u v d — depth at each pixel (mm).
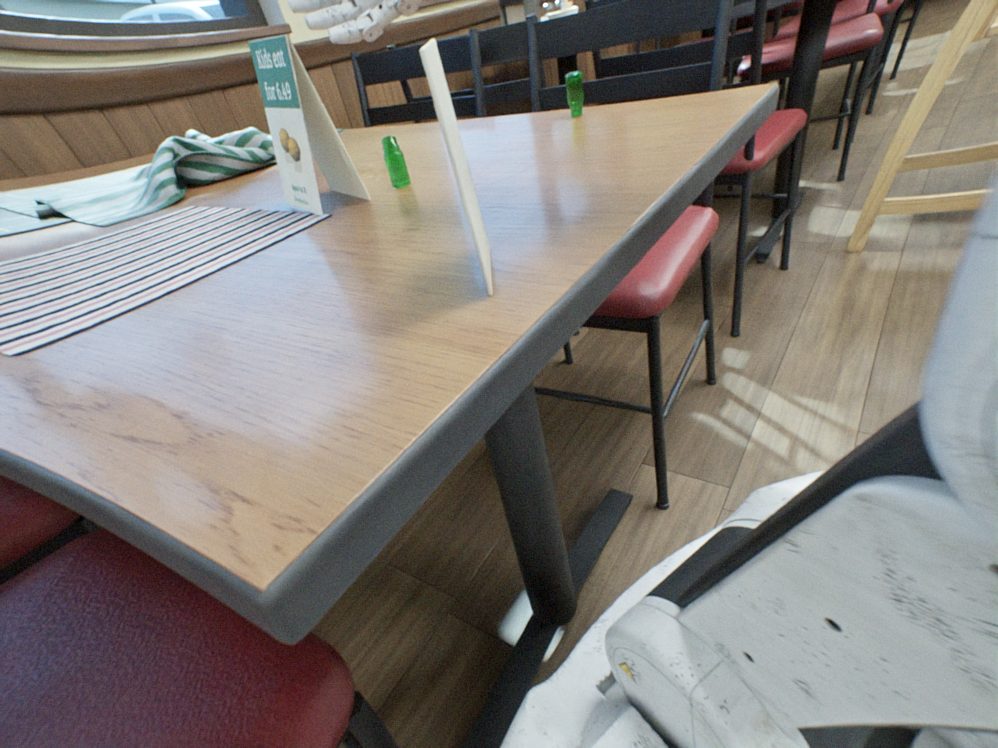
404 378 279
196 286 457
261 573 191
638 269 916
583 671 552
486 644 933
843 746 406
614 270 372
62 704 468
